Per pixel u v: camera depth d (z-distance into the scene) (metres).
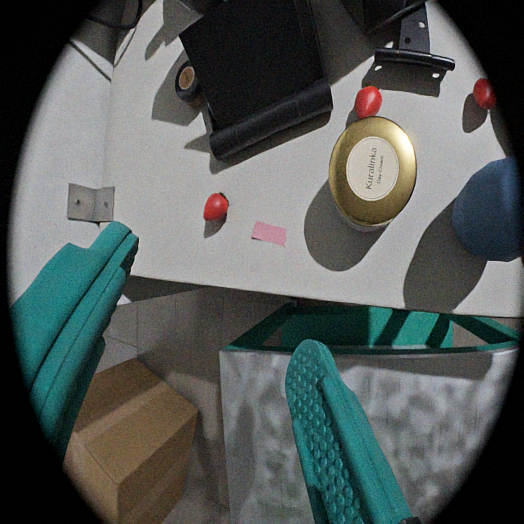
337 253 0.217
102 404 0.951
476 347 0.317
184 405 1.155
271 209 0.240
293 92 0.208
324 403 0.094
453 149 0.182
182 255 0.279
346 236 0.215
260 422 0.401
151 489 0.902
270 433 0.395
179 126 0.281
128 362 1.265
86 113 0.313
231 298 1.111
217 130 0.238
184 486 1.225
